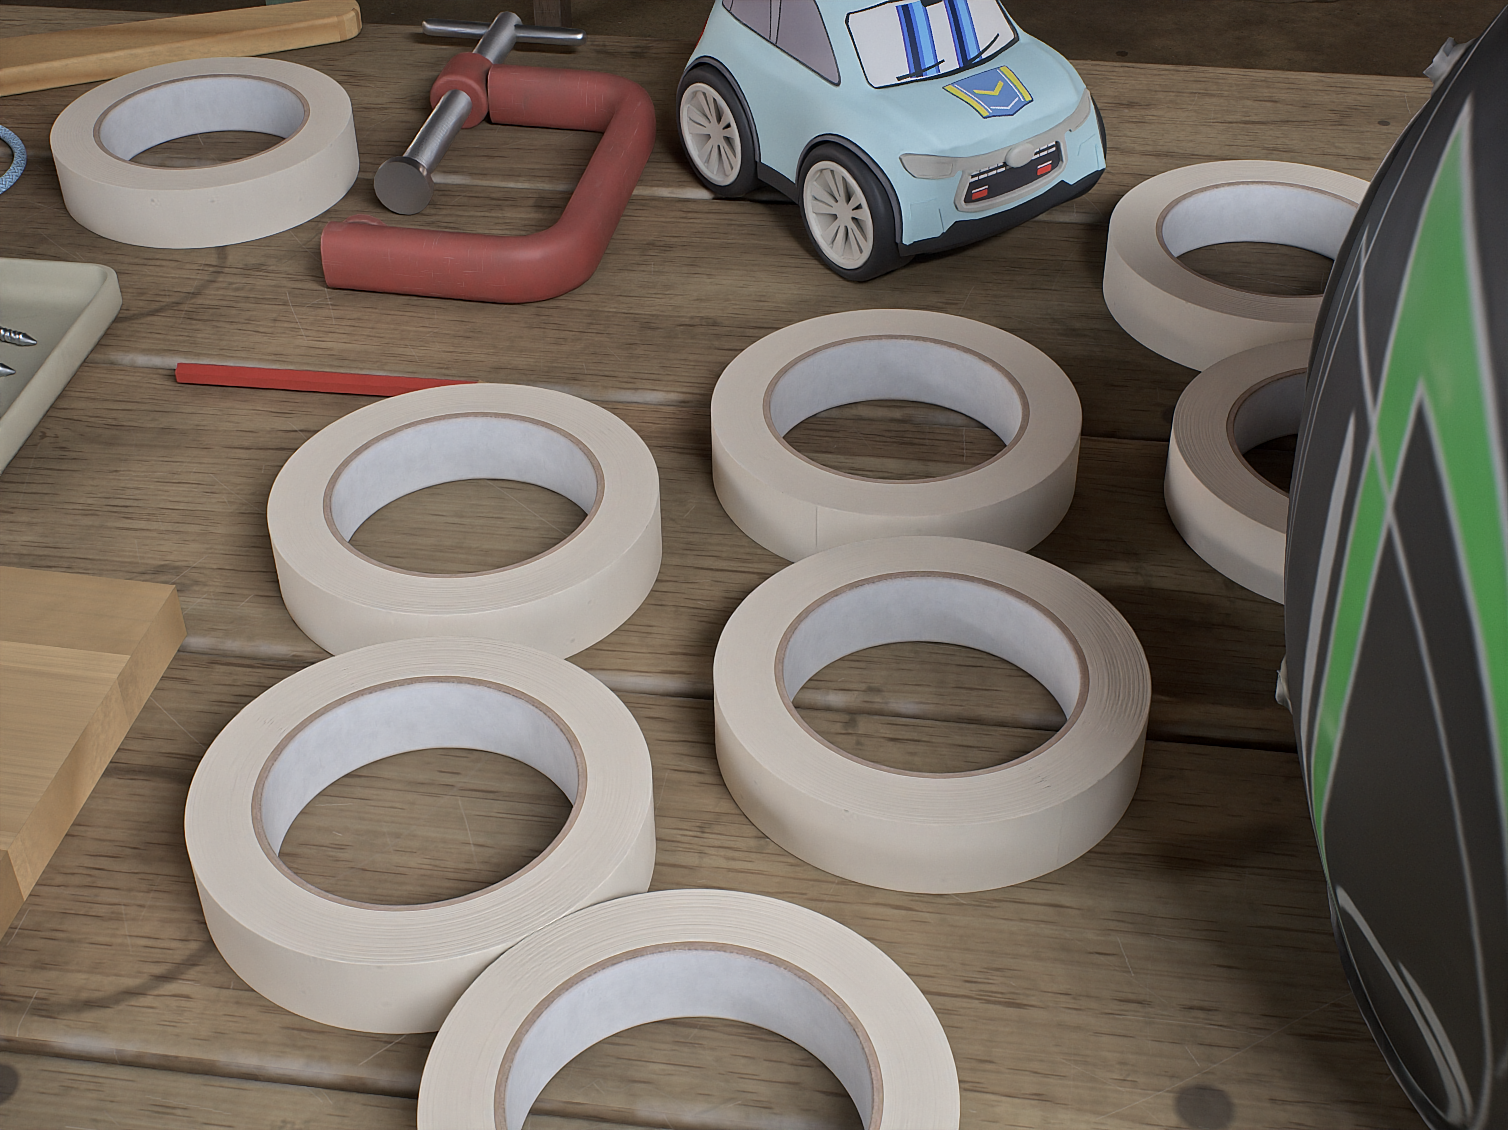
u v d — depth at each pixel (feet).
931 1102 1.406
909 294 2.389
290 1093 1.515
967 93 2.326
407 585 1.853
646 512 1.934
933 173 2.296
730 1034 1.552
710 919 1.537
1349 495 1.246
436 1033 1.556
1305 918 1.635
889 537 1.899
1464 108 1.248
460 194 2.592
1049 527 2.021
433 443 2.073
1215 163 2.464
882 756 1.786
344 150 2.572
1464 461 1.130
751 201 2.587
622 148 2.525
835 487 1.961
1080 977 1.591
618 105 2.626
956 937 1.624
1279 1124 1.483
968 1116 1.491
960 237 2.365
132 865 1.696
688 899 1.553
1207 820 1.721
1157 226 2.347
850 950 1.512
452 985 1.528
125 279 2.438
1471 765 1.141
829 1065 1.519
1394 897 1.284
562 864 1.583
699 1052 1.539
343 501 2.002
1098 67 2.858
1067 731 1.693
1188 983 1.585
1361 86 2.801
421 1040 1.551
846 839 1.645
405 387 2.215
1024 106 2.334
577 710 1.720
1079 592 1.833
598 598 1.881
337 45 2.945
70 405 2.230
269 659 1.917
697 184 2.605
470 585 1.852
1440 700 1.157
